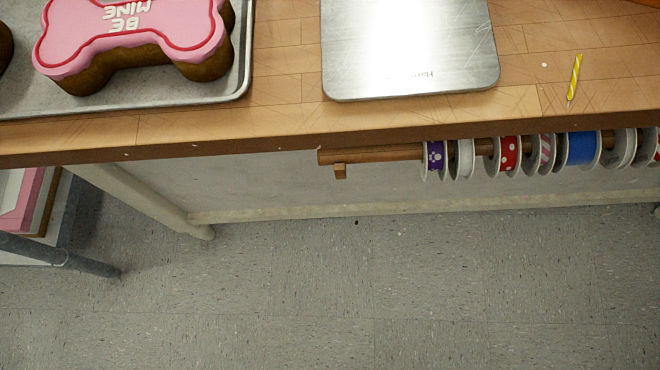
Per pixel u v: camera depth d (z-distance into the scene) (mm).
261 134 440
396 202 1085
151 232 1407
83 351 1297
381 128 428
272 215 1111
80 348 1301
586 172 919
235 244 1360
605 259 1221
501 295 1219
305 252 1325
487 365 1161
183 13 441
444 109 426
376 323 1230
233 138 443
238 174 892
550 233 1264
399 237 1309
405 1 456
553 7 454
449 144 583
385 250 1299
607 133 564
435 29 439
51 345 1314
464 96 429
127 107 441
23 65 507
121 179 845
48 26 457
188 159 817
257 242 1354
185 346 1268
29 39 521
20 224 1067
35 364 1299
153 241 1395
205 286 1324
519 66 434
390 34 443
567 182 975
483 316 1205
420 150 586
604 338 1151
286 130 439
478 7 443
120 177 842
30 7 540
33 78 499
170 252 1376
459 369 1166
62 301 1359
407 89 419
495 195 1051
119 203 1457
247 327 1267
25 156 473
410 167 875
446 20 442
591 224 1259
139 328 1302
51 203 1170
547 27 446
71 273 1389
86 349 1298
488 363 1163
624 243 1230
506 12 458
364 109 437
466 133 442
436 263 1270
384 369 1187
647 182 985
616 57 425
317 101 446
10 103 489
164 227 1408
